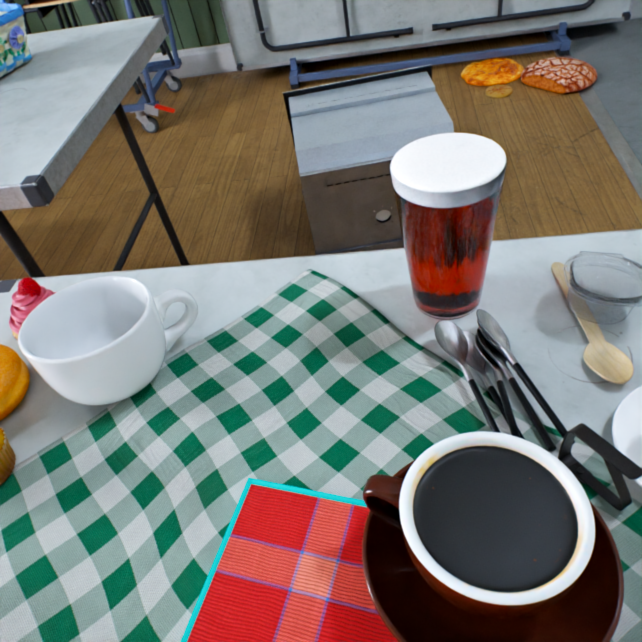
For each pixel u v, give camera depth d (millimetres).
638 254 550
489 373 477
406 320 534
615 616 310
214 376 519
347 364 506
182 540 412
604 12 2558
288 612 363
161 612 378
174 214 2113
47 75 1180
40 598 397
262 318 563
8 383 508
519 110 2277
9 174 879
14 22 1172
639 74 2339
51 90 1114
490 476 331
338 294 571
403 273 581
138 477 455
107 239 2062
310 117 1602
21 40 1192
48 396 534
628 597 343
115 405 511
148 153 2499
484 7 2570
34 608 392
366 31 2672
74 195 2330
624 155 1944
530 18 2593
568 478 317
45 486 462
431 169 429
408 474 331
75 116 1003
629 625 333
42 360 446
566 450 404
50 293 558
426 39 2683
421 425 450
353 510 405
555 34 2609
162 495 440
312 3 2598
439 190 412
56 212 2254
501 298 536
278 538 399
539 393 432
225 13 2650
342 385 490
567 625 318
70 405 522
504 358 477
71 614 386
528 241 587
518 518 310
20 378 524
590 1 2493
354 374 496
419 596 341
